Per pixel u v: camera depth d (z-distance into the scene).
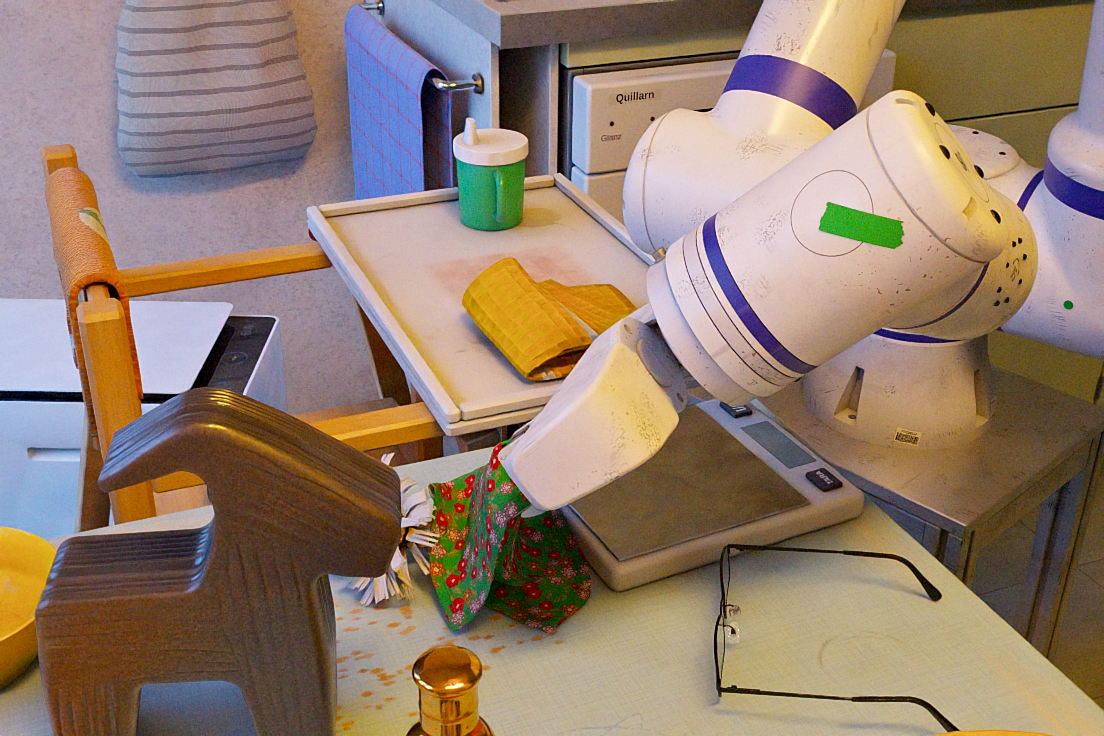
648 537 0.855
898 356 1.300
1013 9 1.829
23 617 0.806
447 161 1.711
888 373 1.309
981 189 0.671
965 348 1.302
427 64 1.643
